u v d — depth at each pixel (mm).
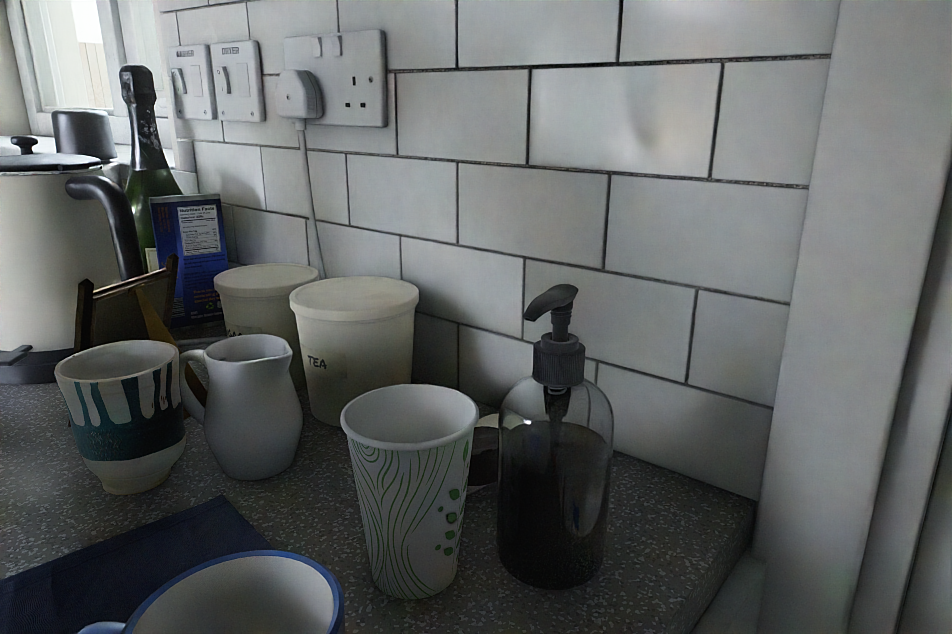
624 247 503
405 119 615
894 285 391
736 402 476
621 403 538
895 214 382
